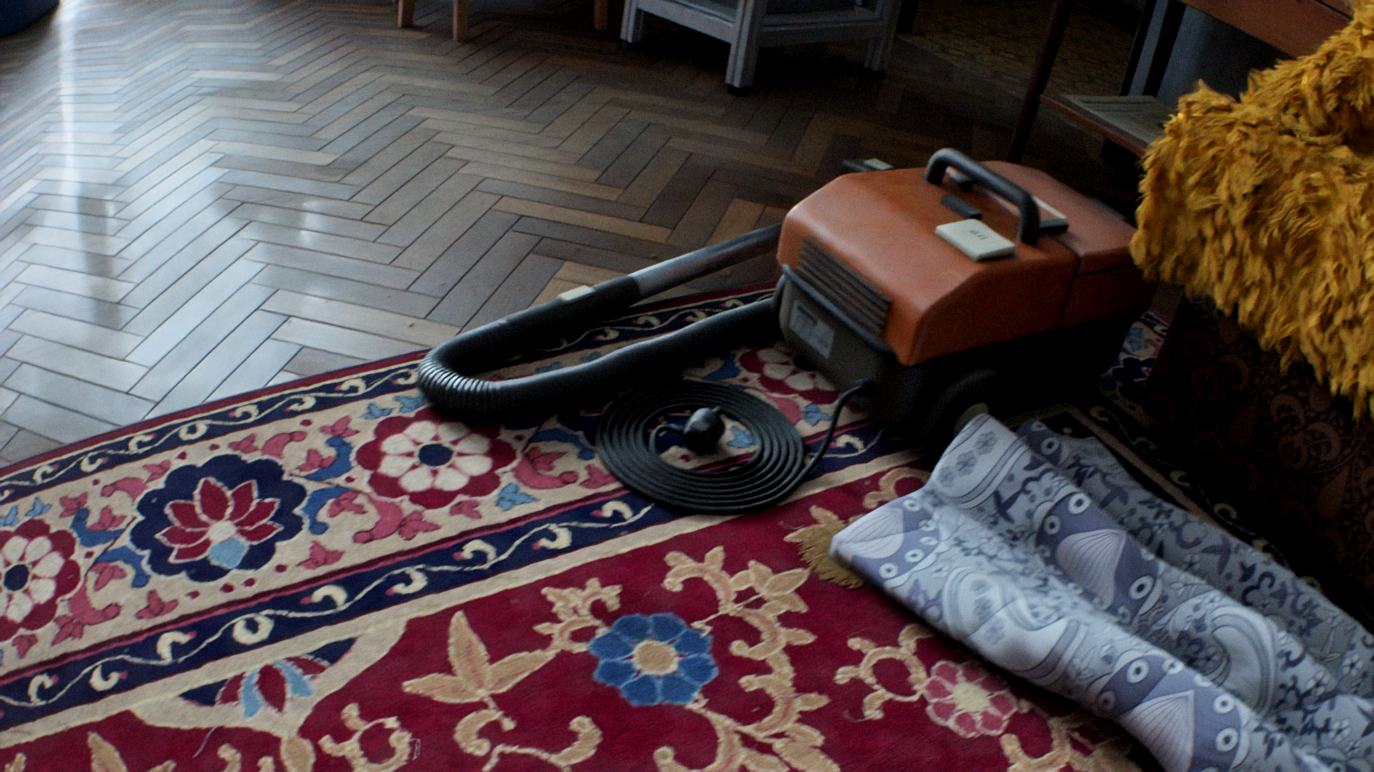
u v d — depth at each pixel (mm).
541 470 975
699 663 825
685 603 874
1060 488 921
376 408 1006
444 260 1270
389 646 780
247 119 1588
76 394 949
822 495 1016
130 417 937
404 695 747
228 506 862
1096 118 1592
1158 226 1043
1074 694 832
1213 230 984
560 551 896
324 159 1475
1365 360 860
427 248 1289
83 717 653
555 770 722
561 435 1021
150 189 1345
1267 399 1023
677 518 955
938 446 1047
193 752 662
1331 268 869
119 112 1603
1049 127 2174
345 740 704
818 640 866
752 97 1958
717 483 997
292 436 951
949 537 955
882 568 910
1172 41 1743
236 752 672
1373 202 835
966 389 1014
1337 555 991
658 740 760
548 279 1269
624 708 777
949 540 950
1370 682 846
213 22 2110
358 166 1467
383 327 1132
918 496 996
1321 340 904
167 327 1069
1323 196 872
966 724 819
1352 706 774
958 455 976
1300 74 964
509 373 1089
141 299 1107
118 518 820
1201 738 755
